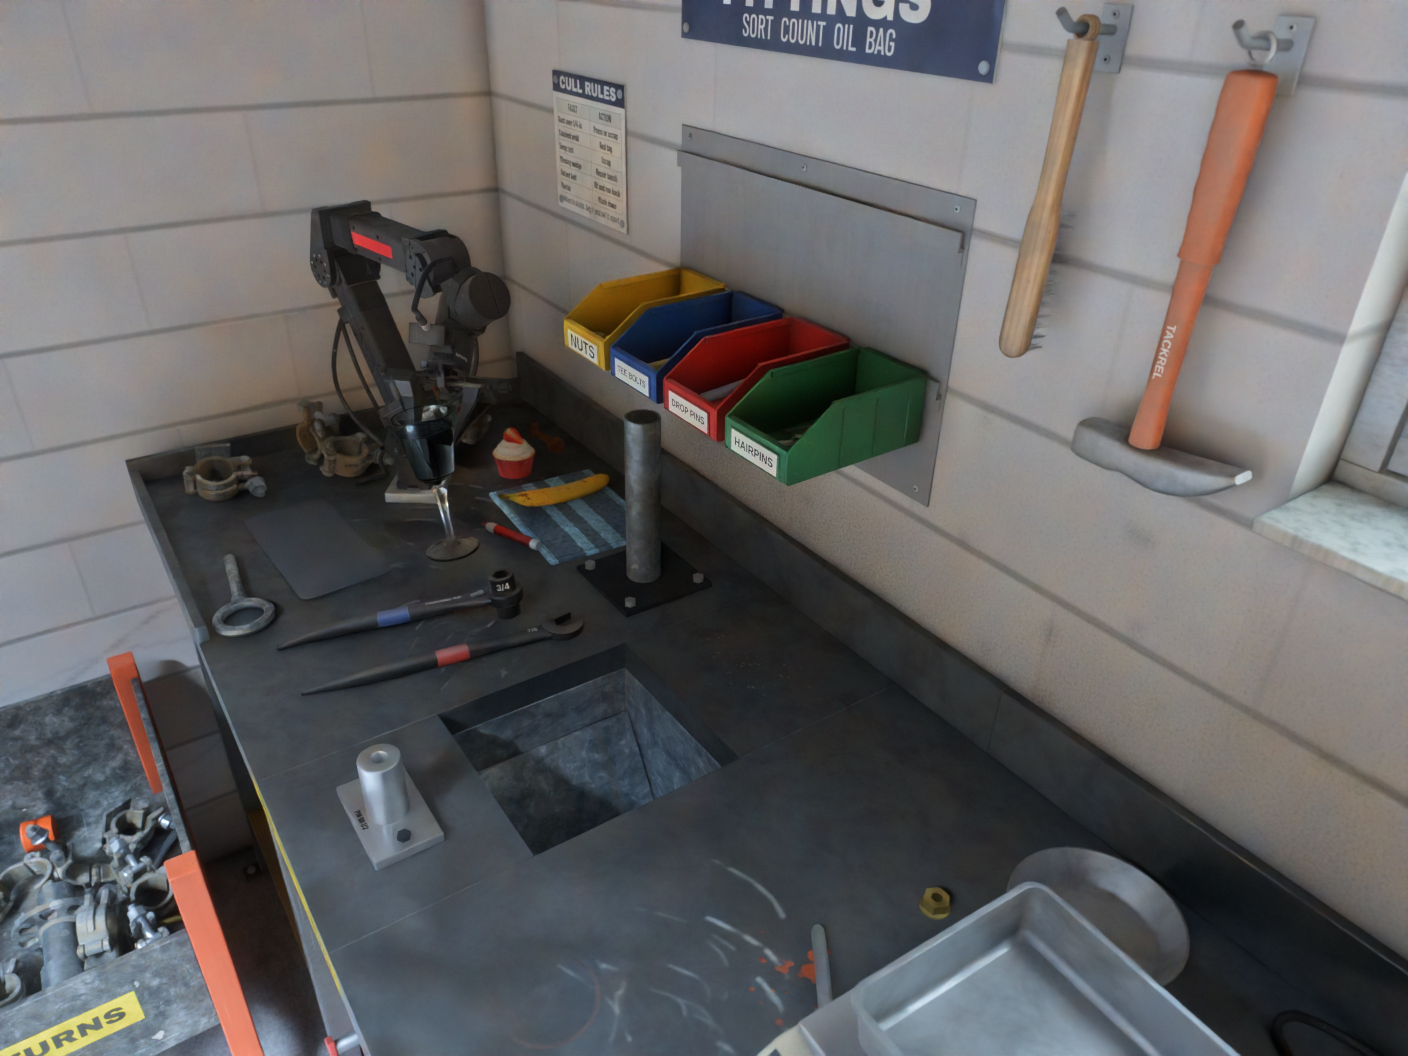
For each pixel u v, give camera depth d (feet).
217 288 5.300
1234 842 2.936
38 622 5.520
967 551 3.528
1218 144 2.283
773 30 3.601
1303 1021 2.753
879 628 3.989
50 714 5.561
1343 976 2.720
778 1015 2.750
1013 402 3.177
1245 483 2.616
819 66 3.478
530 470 5.490
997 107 2.927
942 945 2.349
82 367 5.102
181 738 6.315
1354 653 2.502
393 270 5.790
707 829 3.321
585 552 4.779
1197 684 2.902
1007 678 3.537
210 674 4.019
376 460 5.492
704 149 4.145
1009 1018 2.341
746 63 3.791
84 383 5.138
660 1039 2.683
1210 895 3.012
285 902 5.866
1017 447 3.214
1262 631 2.690
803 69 3.547
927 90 3.121
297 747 3.613
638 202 4.692
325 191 5.395
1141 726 3.109
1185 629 2.885
